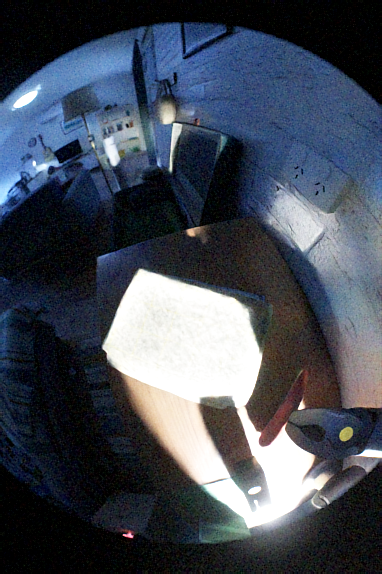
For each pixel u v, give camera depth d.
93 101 0.433
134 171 2.270
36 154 1.540
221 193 0.436
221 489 0.097
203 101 0.296
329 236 0.188
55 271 1.330
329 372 0.193
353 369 0.152
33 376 0.503
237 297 0.243
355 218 0.123
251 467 0.103
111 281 0.302
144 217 0.735
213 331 0.223
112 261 0.326
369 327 0.126
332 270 0.199
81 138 1.947
